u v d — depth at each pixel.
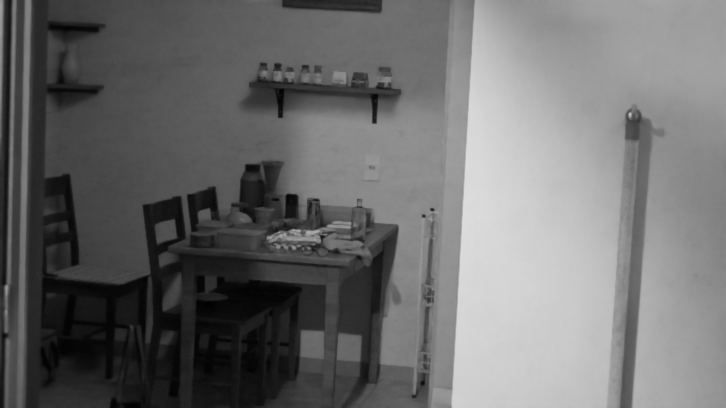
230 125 6.961
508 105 2.464
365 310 6.929
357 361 6.963
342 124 6.858
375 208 6.869
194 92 6.978
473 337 2.516
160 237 7.086
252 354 6.938
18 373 2.726
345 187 6.886
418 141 6.797
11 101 2.632
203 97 6.972
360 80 6.712
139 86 7.027
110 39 7.030
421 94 6.772
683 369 2.454
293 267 5.763
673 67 2.406
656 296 2.450
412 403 6.506
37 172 2.758
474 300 2.509
